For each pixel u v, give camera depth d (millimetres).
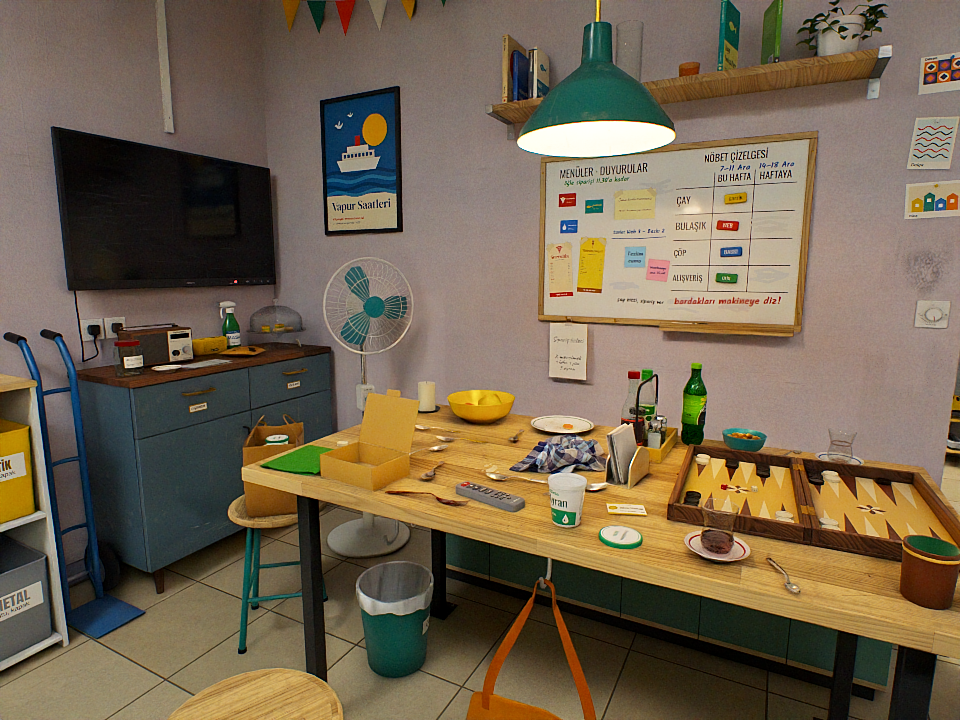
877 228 1753
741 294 1951
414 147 2498
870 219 1758
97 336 2236
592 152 1431
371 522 2579
